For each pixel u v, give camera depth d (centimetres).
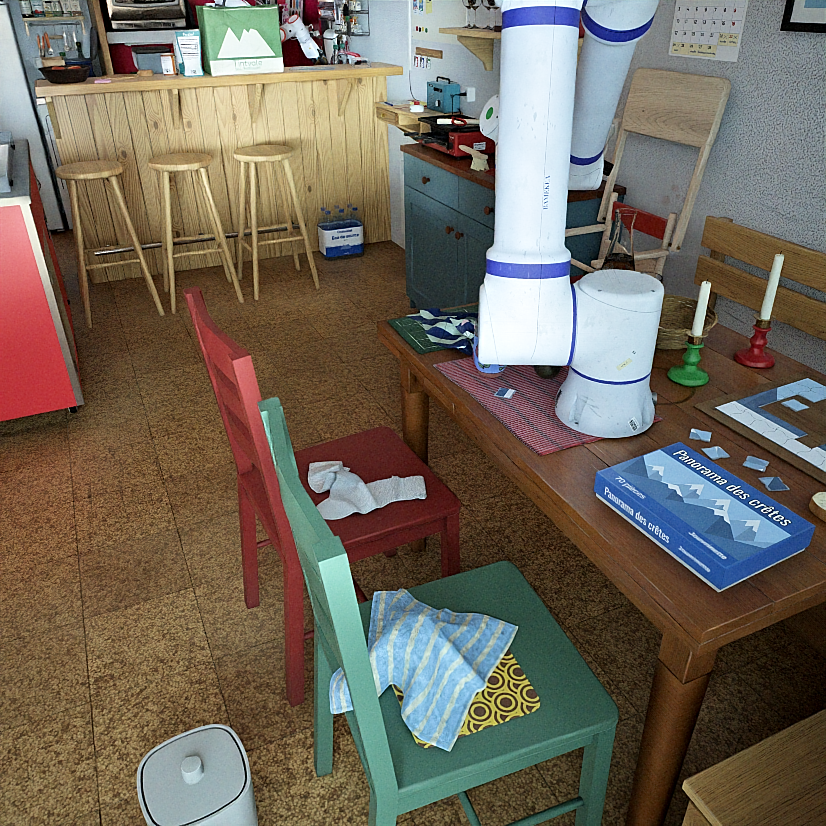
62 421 298.1
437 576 217.2
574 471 133.2
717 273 238.8
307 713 176.8
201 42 400.4
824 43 194.3
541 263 129.8
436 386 166.5
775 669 186.5
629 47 132.4
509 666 131.4
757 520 112.6
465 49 360.7
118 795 159.3
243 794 133.7
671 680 116.6
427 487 179.1
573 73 123.1
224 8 384.9
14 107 480.0
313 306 402.0
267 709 177.9
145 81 376.8
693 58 234.8
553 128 123.6
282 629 200.0
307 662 190.1
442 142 331.5
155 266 446.6
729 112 226.7
